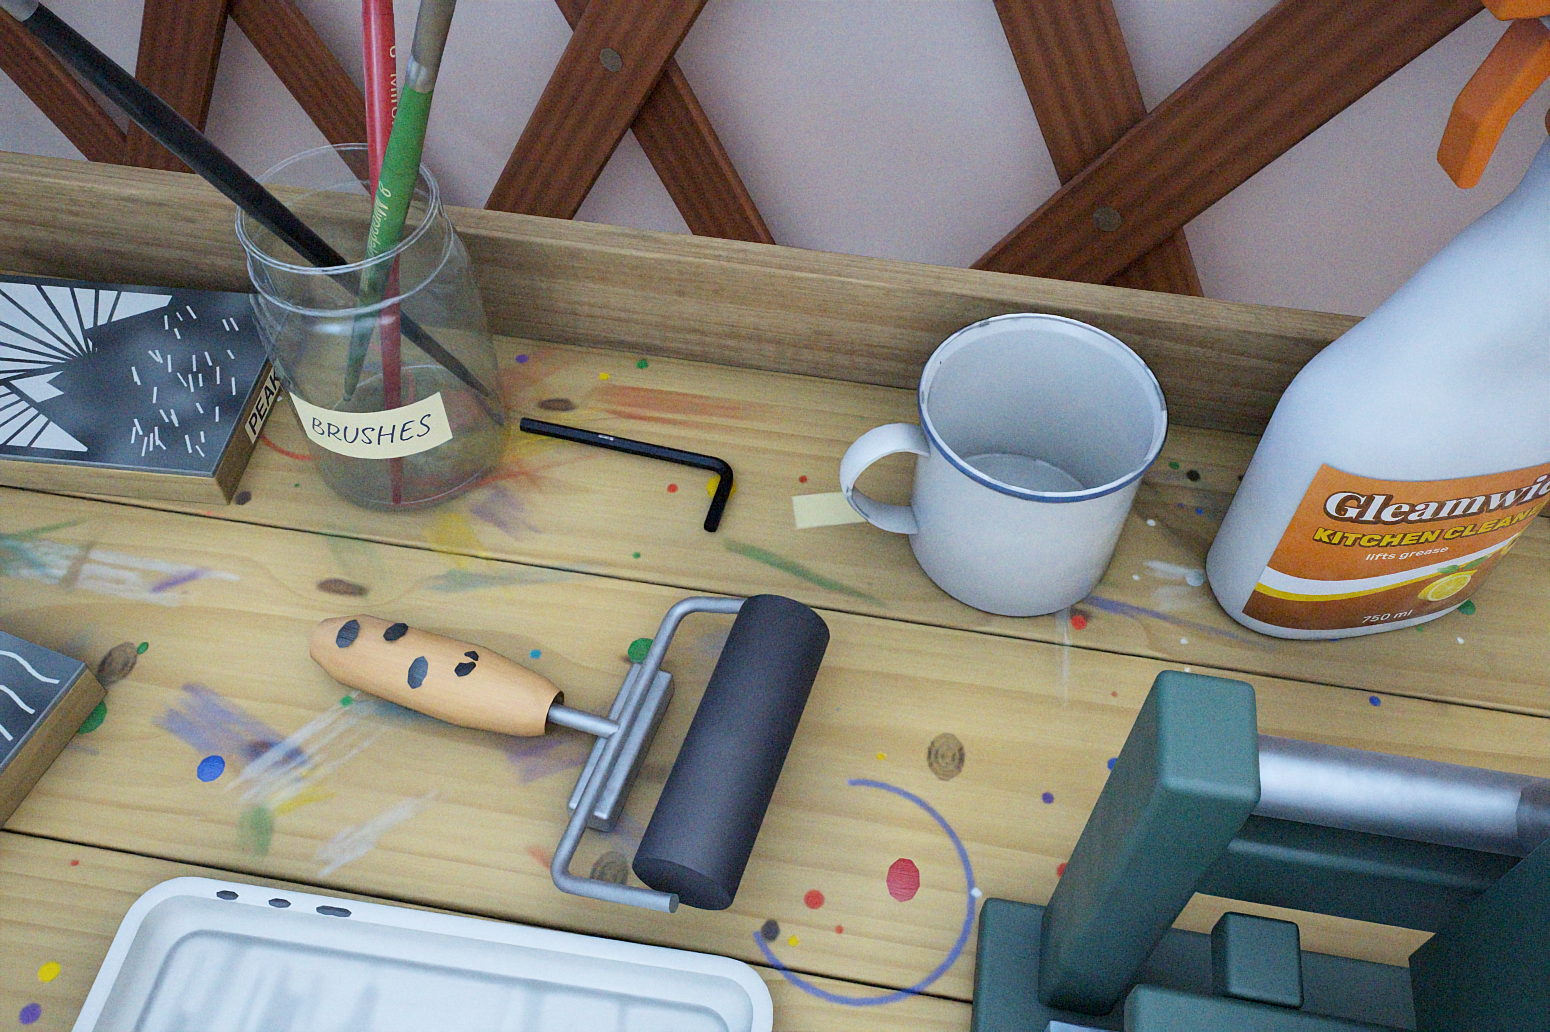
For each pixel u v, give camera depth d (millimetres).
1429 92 586
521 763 458
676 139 795
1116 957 352
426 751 460
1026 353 496
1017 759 460
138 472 514
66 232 581
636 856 394
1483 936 268
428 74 351
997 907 413
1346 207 645
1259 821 303
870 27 708
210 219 559
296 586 503
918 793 452
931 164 755
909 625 494
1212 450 548
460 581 505
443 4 328
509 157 911
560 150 831
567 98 795
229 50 939
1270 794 285
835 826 444
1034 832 443
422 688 449
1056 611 496
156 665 481
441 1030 399
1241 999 300
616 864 436
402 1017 401
